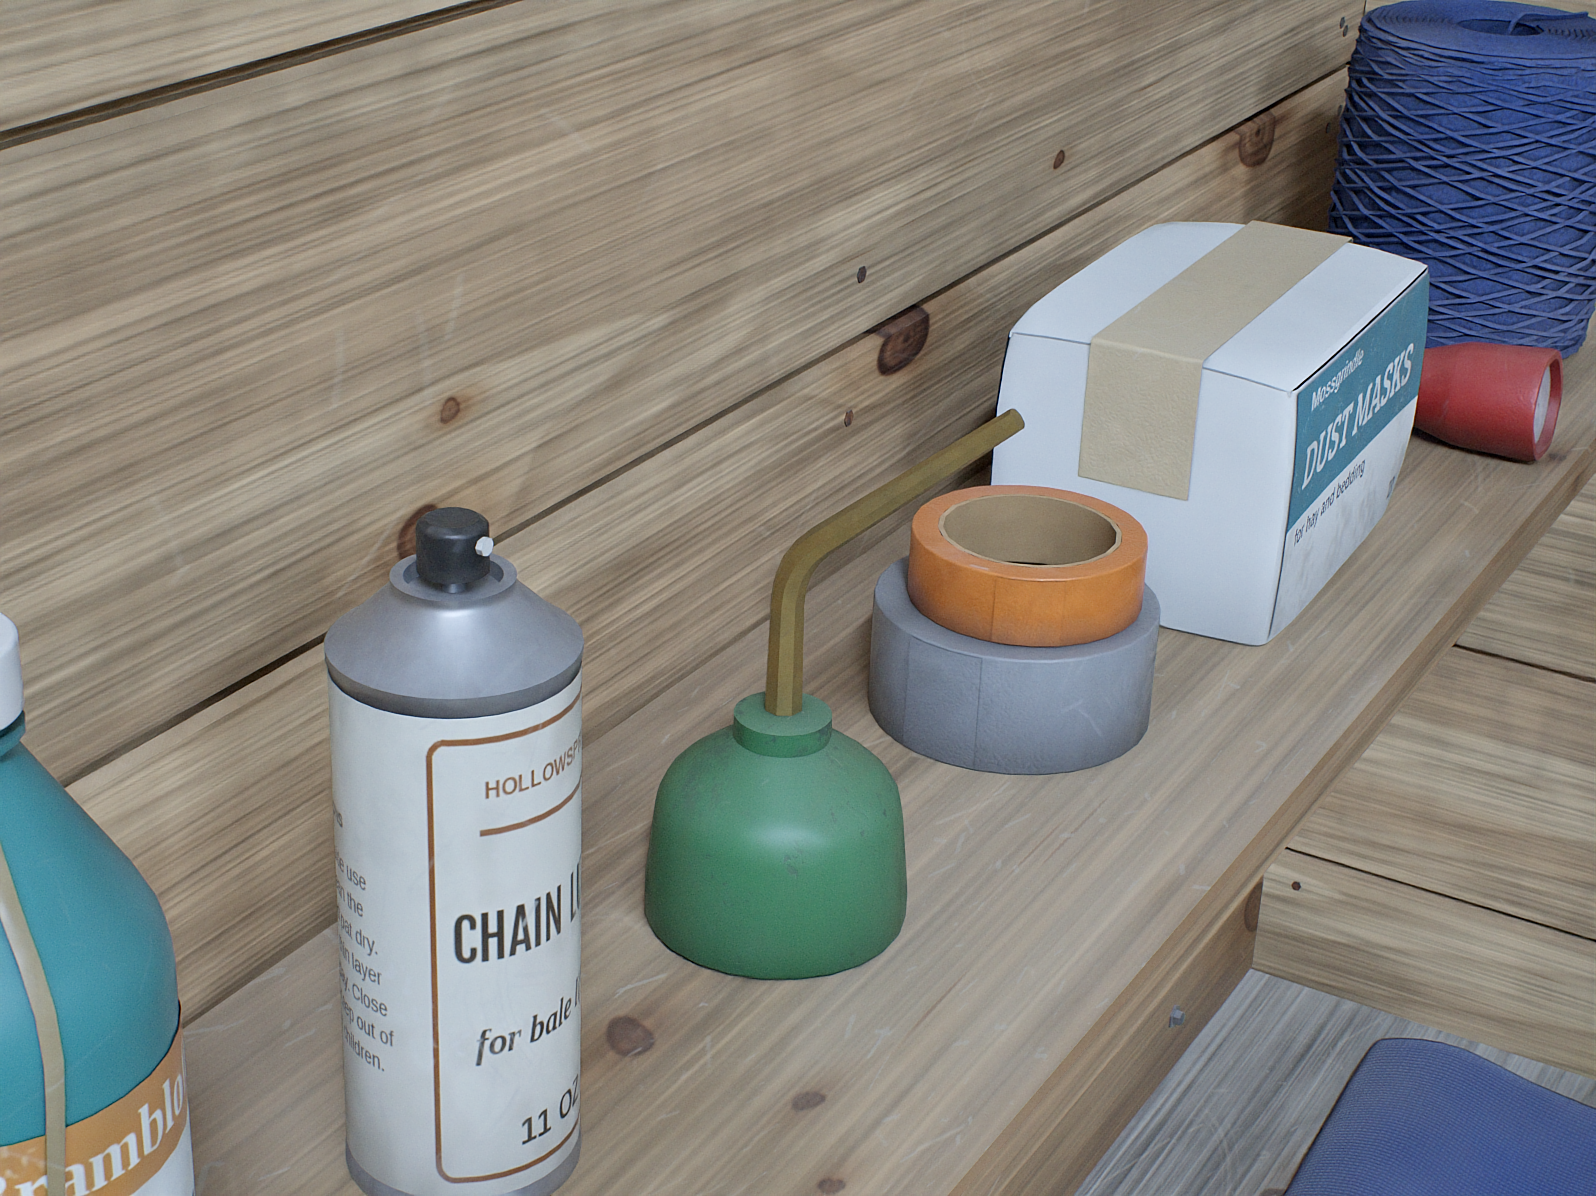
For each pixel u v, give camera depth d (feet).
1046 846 3.030
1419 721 5.774
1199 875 2.985
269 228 2.482
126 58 2.260
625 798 3.092
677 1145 2.491
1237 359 3.421
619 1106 2.543
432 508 2.833
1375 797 5.897
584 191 2.941
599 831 3.019
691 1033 2.660
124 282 2.327
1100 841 3.046
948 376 3.934
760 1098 2.564
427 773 2.176
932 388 3.894
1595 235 4.573
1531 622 5.560
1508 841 5.769
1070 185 4.166
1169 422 3.453
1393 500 4.030
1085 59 4.094
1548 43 4.444
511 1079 2.326
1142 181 4.480
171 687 2.522
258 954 2.754
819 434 3.604
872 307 3.652
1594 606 5.477
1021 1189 4.960
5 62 2.140
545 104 2.832
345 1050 2.378
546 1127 2.378
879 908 2.770
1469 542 3.893
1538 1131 5.467
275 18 2.415
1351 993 6.114
